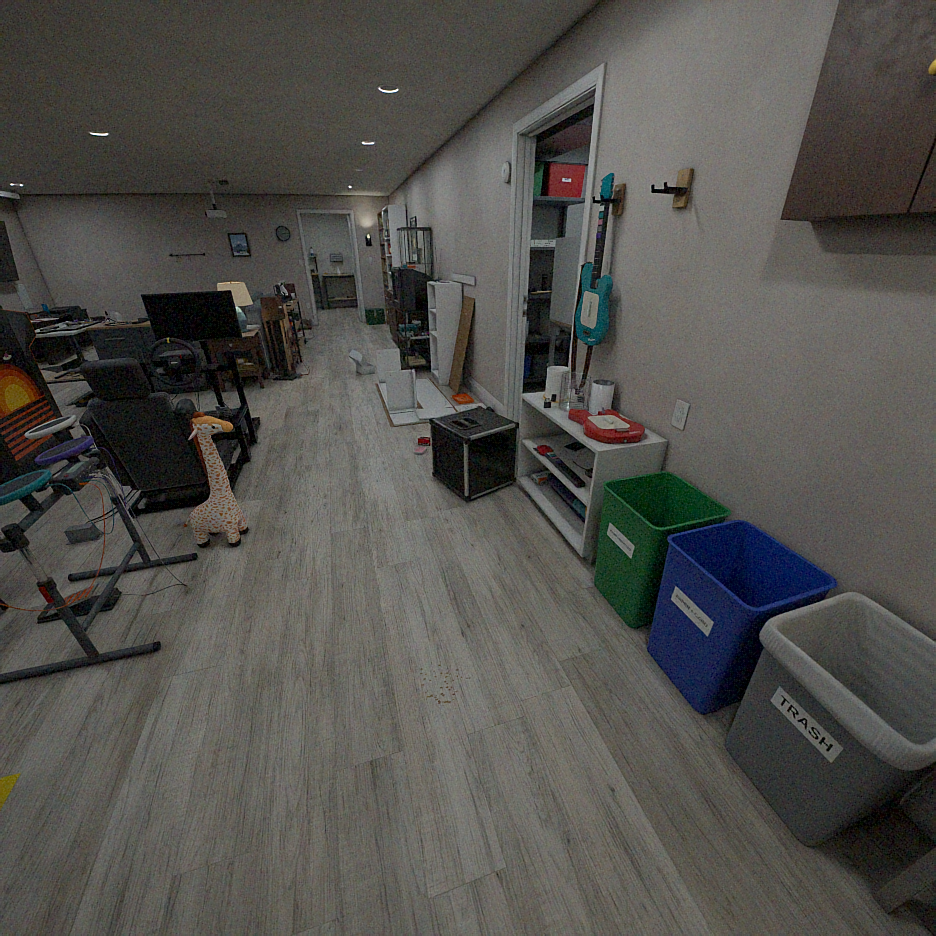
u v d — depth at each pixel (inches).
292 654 61.01
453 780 46.17
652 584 60.13
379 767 47.39
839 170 36.90
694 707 52.83
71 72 90.01
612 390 79.18
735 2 47.27
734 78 49.11
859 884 37.35
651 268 67.54
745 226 51.05
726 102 50.63
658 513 71.19
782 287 47.92
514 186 109.31
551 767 47.29
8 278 237.41
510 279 120.56
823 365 44.97
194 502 96.72
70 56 82.66
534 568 77.47
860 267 40.23
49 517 92.98
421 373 201.21
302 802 44.21
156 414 81.13
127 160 176.67
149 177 216.72
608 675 57.69
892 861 38.72
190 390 177.25
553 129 118.27
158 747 49.09
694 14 52.57
